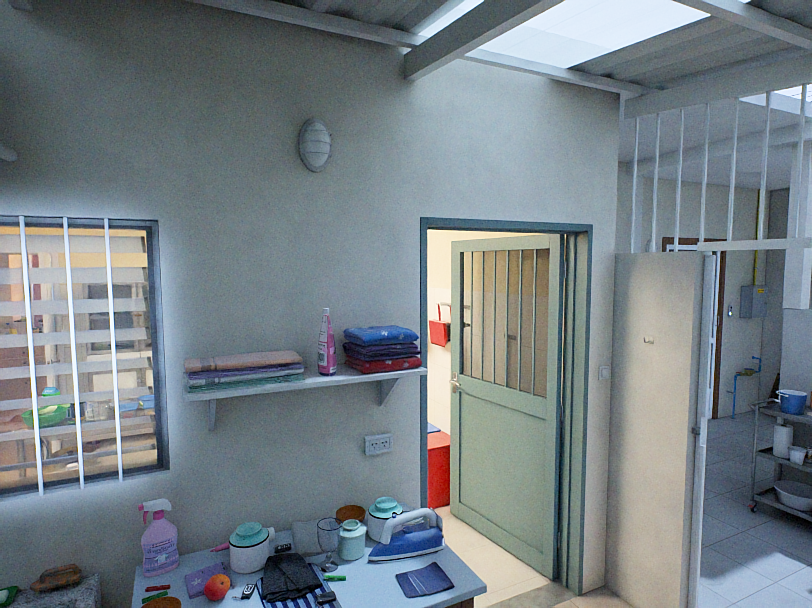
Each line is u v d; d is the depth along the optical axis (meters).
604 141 2.519
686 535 2.341
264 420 1.860
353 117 1.923
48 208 1.516
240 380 1.598
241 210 1.766
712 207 5.431
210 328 1.750
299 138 1.820
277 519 1.912
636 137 2.526
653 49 1.958
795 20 1.663
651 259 2.416
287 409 1.896
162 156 1.642
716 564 2.963
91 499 1.627
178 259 1.688
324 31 1.848
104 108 1.560
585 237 2.528
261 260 1.810
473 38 1.548
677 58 2.058
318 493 1.978
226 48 1.703
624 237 4.859
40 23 1.473
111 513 1.657
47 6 1.477
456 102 2.120
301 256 1.874
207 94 1.688
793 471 3.687
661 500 2.421
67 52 1.507
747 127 3.583
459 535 3.293
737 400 5.923
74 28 1.510
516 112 2.263
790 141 3.530
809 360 3.565
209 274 1.735
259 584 1.574
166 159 1.648
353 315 1.986
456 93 2.117
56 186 1.521
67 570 1.613
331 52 1.865
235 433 1.816
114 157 1.582
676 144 4.083
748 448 4.823
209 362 1.590
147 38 1.597
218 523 1.814
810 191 3.534
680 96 2.281
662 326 2.376
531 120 2.304
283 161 1.818
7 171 1.465
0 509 1.521
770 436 5.156
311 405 1.937
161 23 1.612
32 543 1.564
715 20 1.704
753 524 3.416
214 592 1.475
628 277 2.542
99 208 1.575
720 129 3.633
